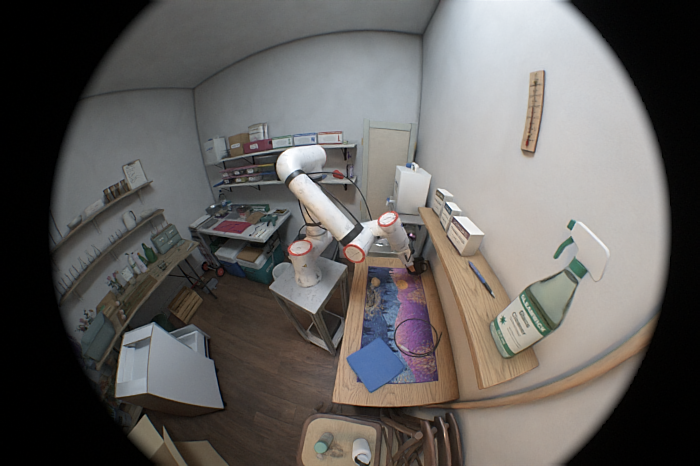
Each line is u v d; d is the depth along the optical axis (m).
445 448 0.150
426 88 0.901
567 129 0.105
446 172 0.743
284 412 0.642
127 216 0.508
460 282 0.346
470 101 0.428
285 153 0.469
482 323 0.244
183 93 0.793
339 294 1.704
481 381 0.150
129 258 0.533
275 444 0.393
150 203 0.833
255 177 1.485
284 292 0.707
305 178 0.478
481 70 0.298
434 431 0.214
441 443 0.173
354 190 1.670
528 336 0.132
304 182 0.472
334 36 0.773
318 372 0.982
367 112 1.214
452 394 0.328
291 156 0.467
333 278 0.806
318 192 0.488
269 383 0.821
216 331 1.079
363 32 0.741
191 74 0.617
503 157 0.326
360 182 1.614
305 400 0.762
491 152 0.377
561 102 0.092
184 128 1.049
